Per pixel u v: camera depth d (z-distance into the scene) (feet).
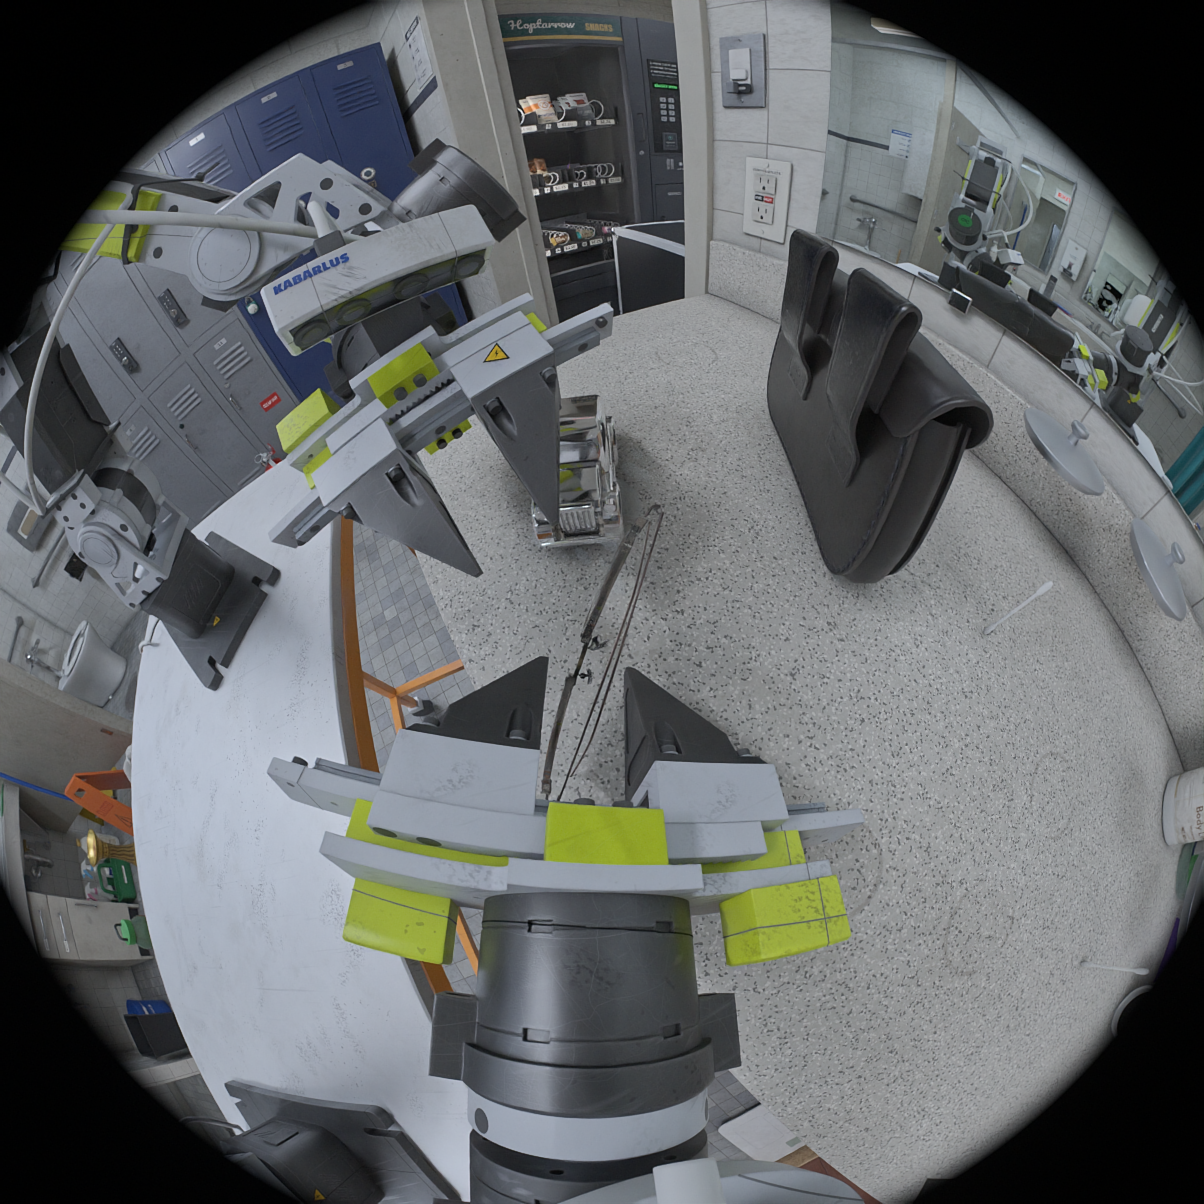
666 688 0.737
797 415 0.837
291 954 0.481
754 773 0.378
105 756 2.415
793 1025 0.418
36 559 2.382
